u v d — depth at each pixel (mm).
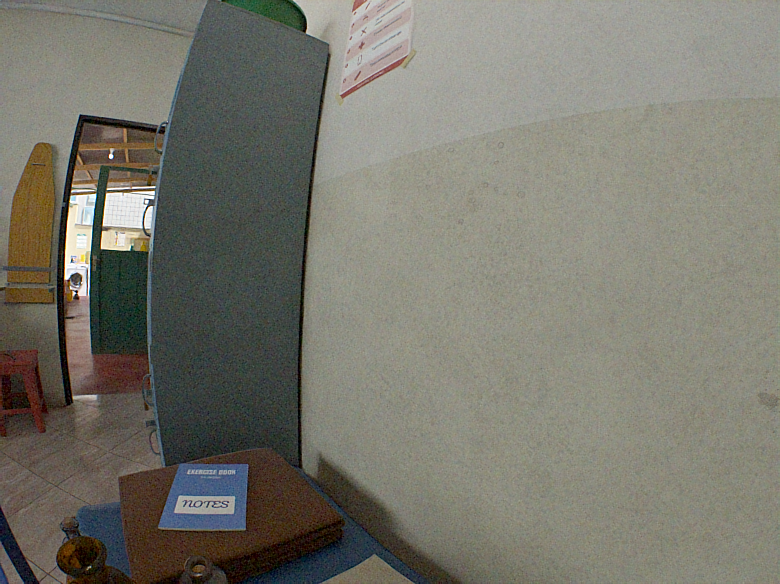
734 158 239
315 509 574
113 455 1271
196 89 660
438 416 571
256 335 856
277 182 854
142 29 1598
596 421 369
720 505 229
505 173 479
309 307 926
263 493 582
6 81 995
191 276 724
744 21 184
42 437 1150
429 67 594
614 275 362
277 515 528
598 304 377
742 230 241
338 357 812
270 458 739
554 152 417
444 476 554
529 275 452
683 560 244
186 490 525
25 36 984
